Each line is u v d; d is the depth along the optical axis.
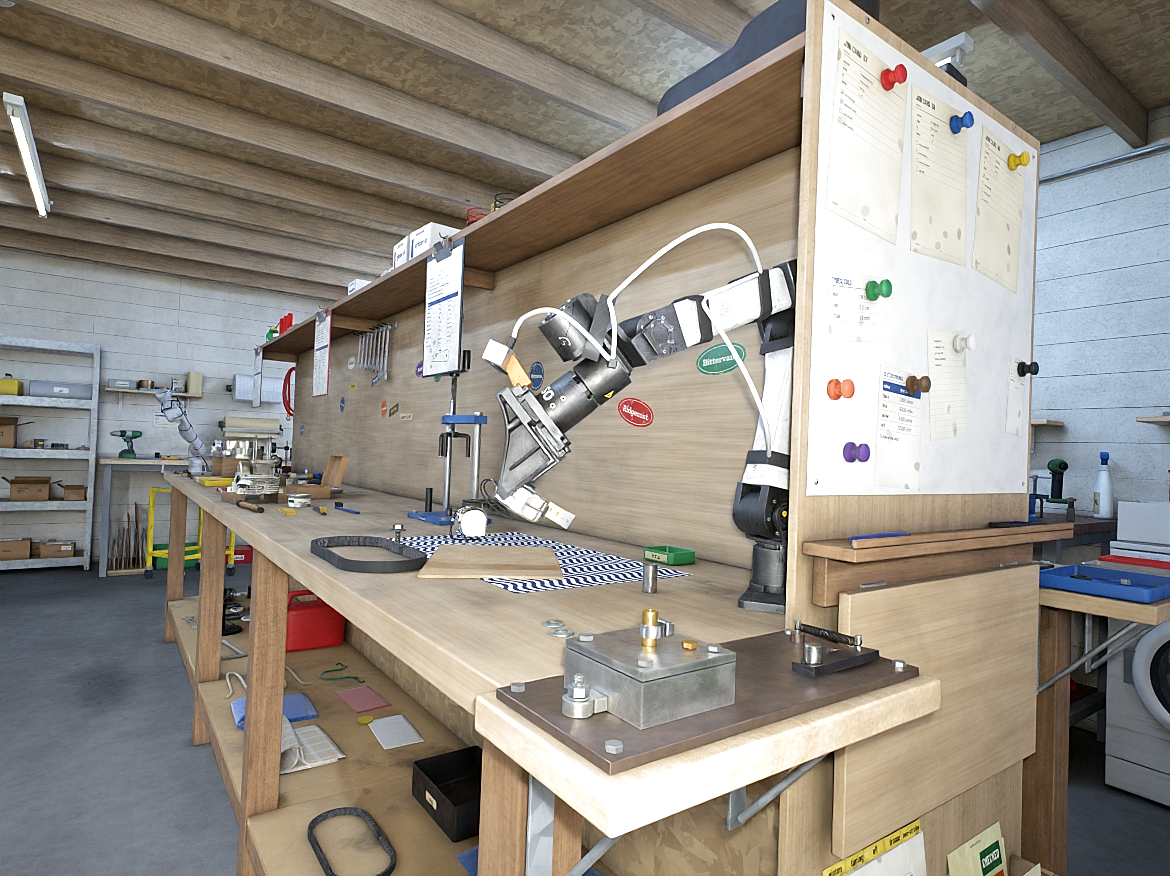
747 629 0.727
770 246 1.111
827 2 0.736
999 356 0.997
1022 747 0.978
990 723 0.916
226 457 3.075
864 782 0.736
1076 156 2.900
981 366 0.964
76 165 3.587
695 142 1.078
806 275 0.723
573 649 0.497
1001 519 1.010
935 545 0.765
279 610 1.562
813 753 0.475
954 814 0.931
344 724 2.044
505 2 2.185
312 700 2.225
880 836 0.755
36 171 3.319
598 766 0.394
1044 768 1.249
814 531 0.736
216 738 1.956
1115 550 2.290
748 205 1.153
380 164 3.322
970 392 0.945
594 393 0.769
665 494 1.294
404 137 3.163
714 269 1.212
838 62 0.748
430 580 0.927
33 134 3.014
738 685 0.524
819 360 0.736
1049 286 2.961
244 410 6.256
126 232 4.718
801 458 0.721
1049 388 2.944
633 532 1.368
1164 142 2.662
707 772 0.411
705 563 1.166
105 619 3.903
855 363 0.777
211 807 1.959
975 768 0.891
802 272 0.724
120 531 5.709
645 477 1.344
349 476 2.977
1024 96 2.628
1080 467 2.841
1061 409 2.909
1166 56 2.353
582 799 0.389
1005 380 1.010
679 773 0.397
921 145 0.856
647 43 2.371
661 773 0.392
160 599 4.424
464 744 1.936
